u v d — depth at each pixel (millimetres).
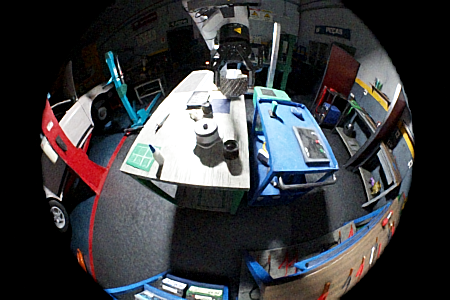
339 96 1297
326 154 488
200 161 440
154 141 510
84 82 2160
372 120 845
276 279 193
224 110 643
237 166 425
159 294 206
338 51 867
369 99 870
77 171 665
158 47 3395
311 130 601
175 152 467
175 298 215
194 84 922
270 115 695
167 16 2158
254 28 2864
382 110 582
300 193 715
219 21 151
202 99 709
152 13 1759
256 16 2369
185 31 4113
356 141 1416
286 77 2046
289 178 817
